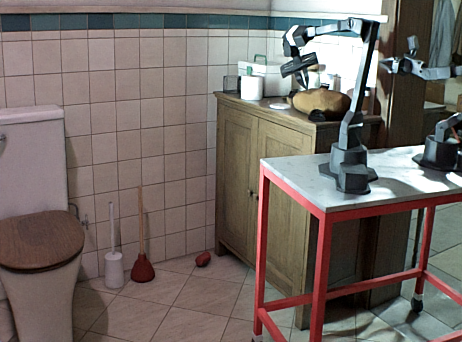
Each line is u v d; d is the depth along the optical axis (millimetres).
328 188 1447
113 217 2302
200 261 2575
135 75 2316
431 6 1995
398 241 2233
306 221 1965
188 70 2465
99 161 2313
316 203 1352
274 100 2303
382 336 2038
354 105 1509
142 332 2031
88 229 2358
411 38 1715
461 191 1491
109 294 2299
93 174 2312
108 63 2229
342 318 2168
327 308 2245
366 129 2008
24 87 2044
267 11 2631
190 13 2388
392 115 2002
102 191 2356
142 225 2396
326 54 2296
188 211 2657
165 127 2467
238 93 2470
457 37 4580
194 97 2520
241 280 2474
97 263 2425
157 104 2414
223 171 2549
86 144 2258
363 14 2042
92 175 2309
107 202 2383
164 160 2507
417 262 2690
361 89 1494
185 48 2428
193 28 2427
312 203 1380
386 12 1932
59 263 1616
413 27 1958
